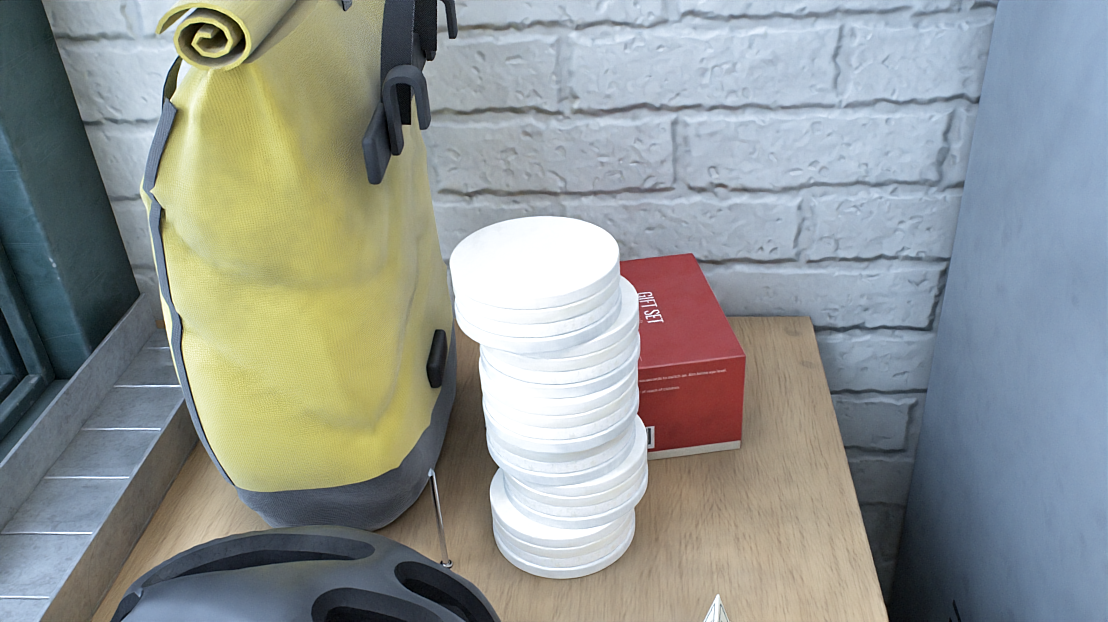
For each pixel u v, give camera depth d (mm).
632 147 863
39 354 893
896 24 789
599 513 659
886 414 994
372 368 626
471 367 893
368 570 532
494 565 690
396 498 704
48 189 841
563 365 582
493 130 864
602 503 655
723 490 740
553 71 831
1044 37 674
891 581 1116
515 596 665
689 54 815
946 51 797
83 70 866
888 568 1106
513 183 890
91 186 905
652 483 751
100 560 681
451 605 565
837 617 636
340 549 565
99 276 916
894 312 930
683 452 772
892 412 992
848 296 926
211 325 578
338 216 563
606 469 646
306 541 573
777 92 826
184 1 478
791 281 922
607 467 646
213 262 559
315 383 605
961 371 854
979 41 791
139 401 873
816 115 834
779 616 639
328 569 529
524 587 672
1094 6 599
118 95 876
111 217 937
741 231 898
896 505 1057
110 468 794
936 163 848
